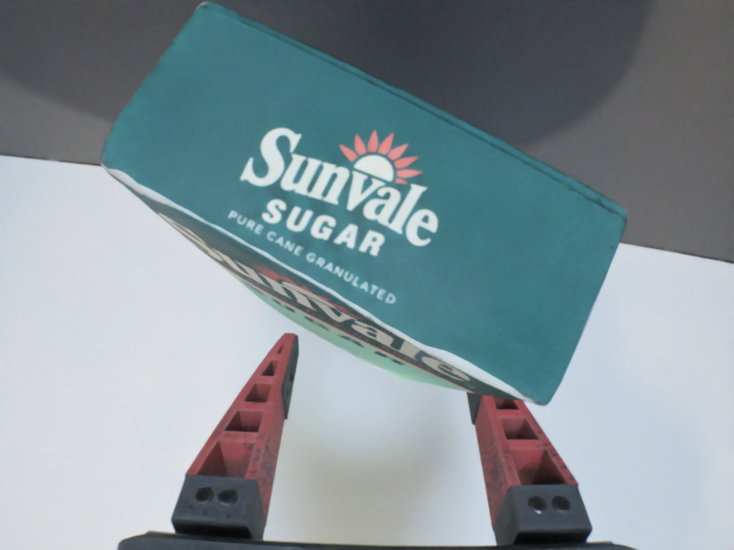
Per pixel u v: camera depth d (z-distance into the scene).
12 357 0.281
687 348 0.299
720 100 0.194
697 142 0.221
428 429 0.276
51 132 0.301
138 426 0.270
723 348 0.300
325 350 0.291
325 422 0.276
